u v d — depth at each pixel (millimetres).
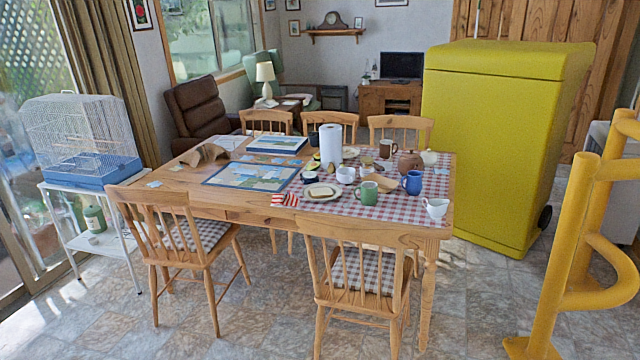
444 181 1976
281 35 5446
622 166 1402
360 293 1702
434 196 1840
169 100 3190
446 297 2278
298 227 1477
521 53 2142
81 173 2379
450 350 1945
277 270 2580
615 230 2535
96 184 2152
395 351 1663
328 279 1760
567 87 2215
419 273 2481
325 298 1685
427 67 2528
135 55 2900
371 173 2011
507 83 2217
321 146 2150
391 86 4831
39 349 2083
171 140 3514
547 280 1655
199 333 2127
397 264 1433
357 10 4980
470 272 2465
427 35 4841
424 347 1921
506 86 2226
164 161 3454
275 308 2268
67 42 2407
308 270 2564
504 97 2254
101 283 2551
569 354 1890
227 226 2214
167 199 1705
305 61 5497
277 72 4874
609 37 3268
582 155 1409
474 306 2203
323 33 5229
